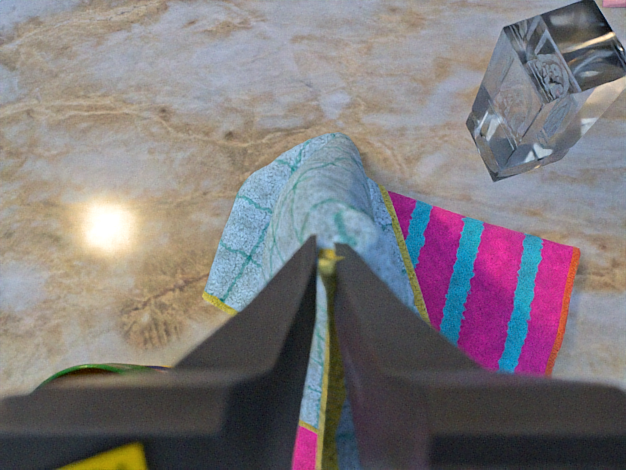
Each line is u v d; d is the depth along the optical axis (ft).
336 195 0.470
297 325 0.303
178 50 1.282
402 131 1.144
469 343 0.954
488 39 1.190
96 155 1.216
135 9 1.337
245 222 1.035
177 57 1.275
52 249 1.154
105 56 1.302
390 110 1.164
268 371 0.231
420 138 1.134
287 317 0.285
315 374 0.833
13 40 1.352
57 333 1.093
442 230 1.030
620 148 1.075
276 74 1.227
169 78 1.259
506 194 1.073
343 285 0.330
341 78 1.204
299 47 1.243
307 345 0.353
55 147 1.236
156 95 1.248
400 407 0.204
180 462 0.165
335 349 0.415
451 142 1.123
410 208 1.051
